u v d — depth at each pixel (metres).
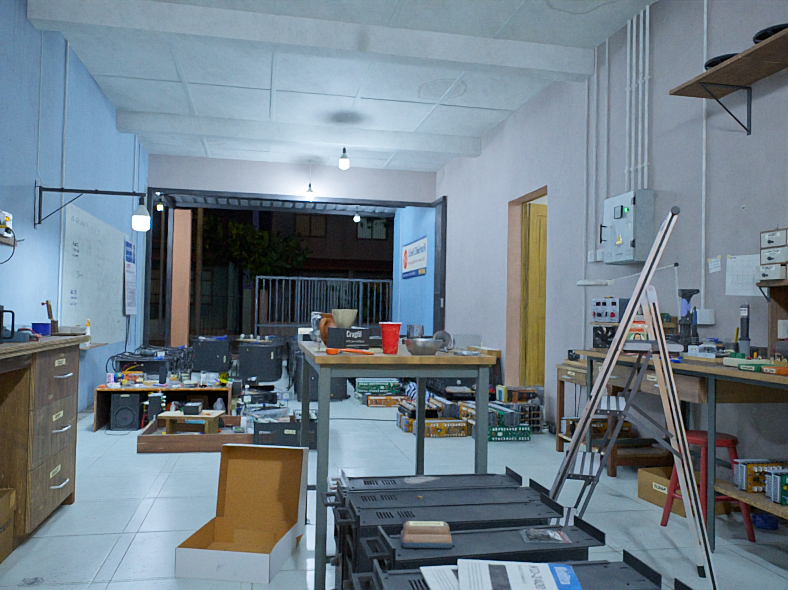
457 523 1.559
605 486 3.719
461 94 6.324
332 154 8.836
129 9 4.489
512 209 6.941
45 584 2.261
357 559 1.507
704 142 3.829
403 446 4.707
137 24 4.498
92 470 3.837
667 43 4.235
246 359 8.626
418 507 1.663
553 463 4.269
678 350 2.080
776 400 2.852
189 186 9.132
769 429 3.308
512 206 6.942
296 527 2.655
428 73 5.787
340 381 7.111
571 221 5.493
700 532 1.976
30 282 4.560
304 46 4.740
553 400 5.742
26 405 2.576
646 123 4.409
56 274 5.132
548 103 6.000
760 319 3.386
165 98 6.633
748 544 2.811
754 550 2.740
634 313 2.081
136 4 4.499
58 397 2.891
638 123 4.542
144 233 8.871
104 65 5.757
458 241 8.654
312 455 4.354
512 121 6.866
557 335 5.697
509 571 1.221
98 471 3.817
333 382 6.928
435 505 1.673
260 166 9.332
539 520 1.601
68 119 5.340
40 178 4.633
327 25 4.760
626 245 4.373
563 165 5.667
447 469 4.044
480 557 1.351
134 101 6.752
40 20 4.398
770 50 3.011
